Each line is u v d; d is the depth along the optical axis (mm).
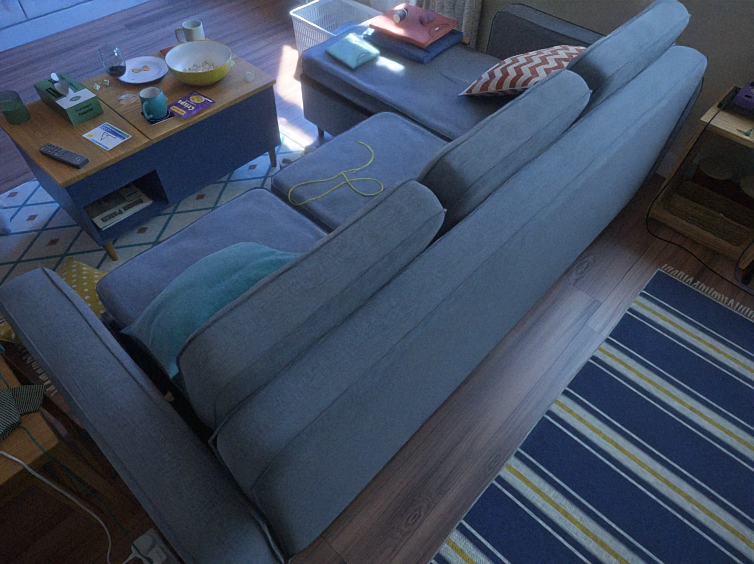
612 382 1736
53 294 1187
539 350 1815
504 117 1201
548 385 1730
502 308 1406
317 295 887
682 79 1577
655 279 2024
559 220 1328
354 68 2147
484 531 1437
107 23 3257
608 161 1379
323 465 986
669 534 1443
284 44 3138
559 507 1481
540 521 1456
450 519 1459
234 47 3102
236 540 889
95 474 1209
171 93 1978
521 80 1808
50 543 1399
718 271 2064
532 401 1692
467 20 2585
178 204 2228
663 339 1850
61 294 1190
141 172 1855
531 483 1522
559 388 1724
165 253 1498
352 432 1006
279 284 879
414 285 1041
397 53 2205
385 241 967
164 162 1903
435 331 1049
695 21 2003
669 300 1960
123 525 1431
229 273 1179
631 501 1496
